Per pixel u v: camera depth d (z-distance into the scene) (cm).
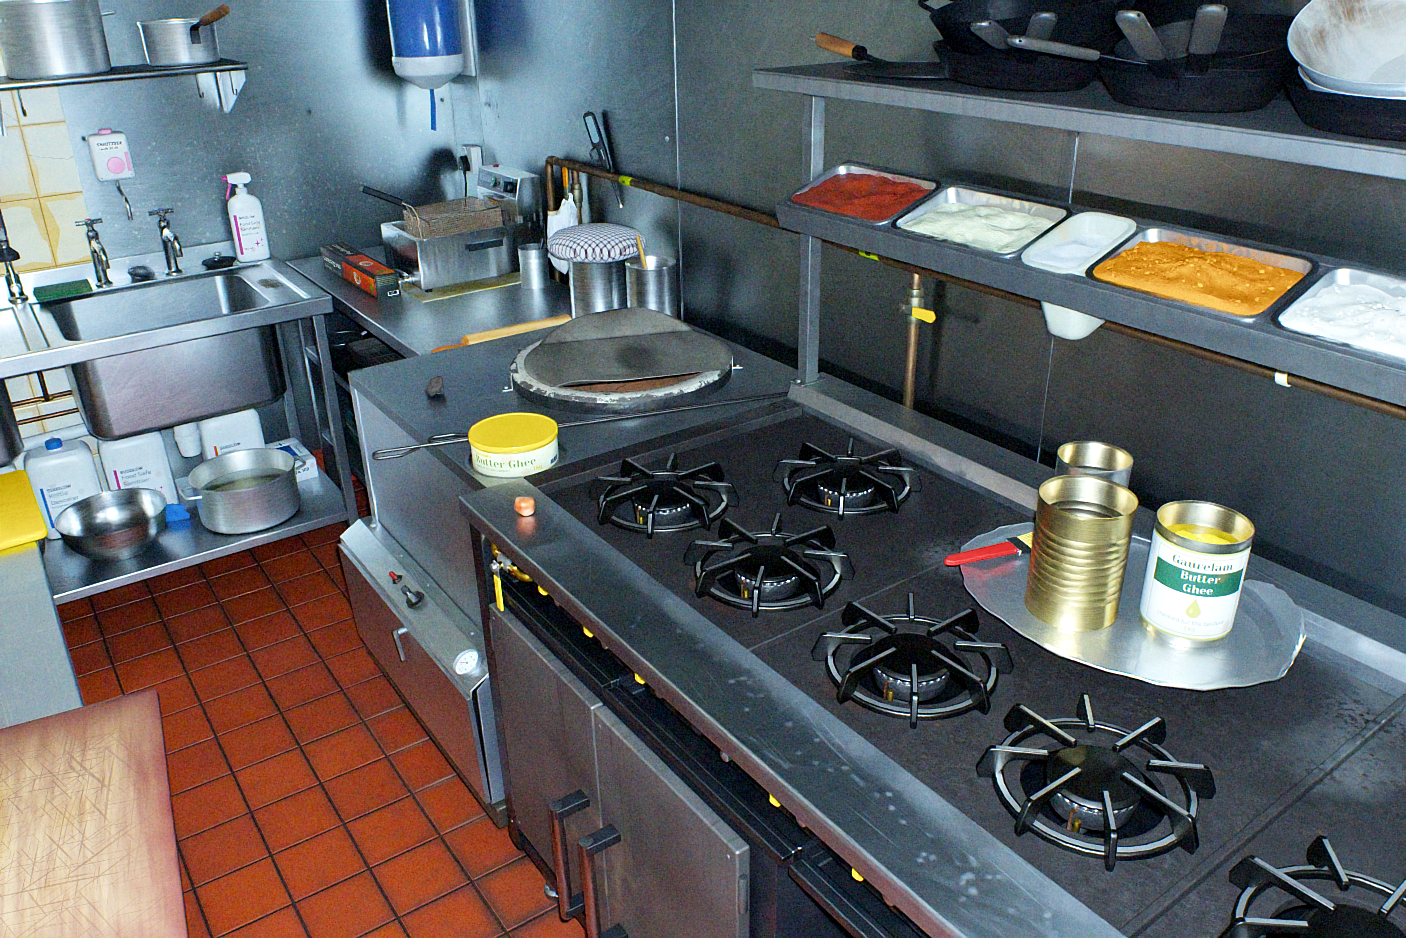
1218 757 121.7
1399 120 108.4
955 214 173.8
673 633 143.0
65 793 115.9
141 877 105.0
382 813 239.7
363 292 315.8
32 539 170.1
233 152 332.3
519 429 197.9
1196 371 166.6
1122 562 134.5
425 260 306.8
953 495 182.1
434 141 368.8
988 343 200.0
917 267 202.0
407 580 230.9
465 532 204.5
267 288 313.2
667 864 150.2
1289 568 162.3
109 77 278.6
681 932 152.7
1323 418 152.0
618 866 166.1
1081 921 99.0
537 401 221.5
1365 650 133.1
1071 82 149.5
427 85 342.7
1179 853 108.8
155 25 288.1
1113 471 140.9
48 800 114.9
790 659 140.6
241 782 249.1
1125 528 131.8
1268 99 131.2
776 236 242.7
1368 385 118.4
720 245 261.3
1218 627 132.1
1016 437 200.5
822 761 119.8
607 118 288.1
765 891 134.2
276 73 331.7
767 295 251.2
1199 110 130.0
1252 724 126.8
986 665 138.4
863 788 115.7
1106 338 178.6
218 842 231.8
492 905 215.8
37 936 98.3
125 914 100.8
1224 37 144.0
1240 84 126.5
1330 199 143.1
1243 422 162.3
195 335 282.9
